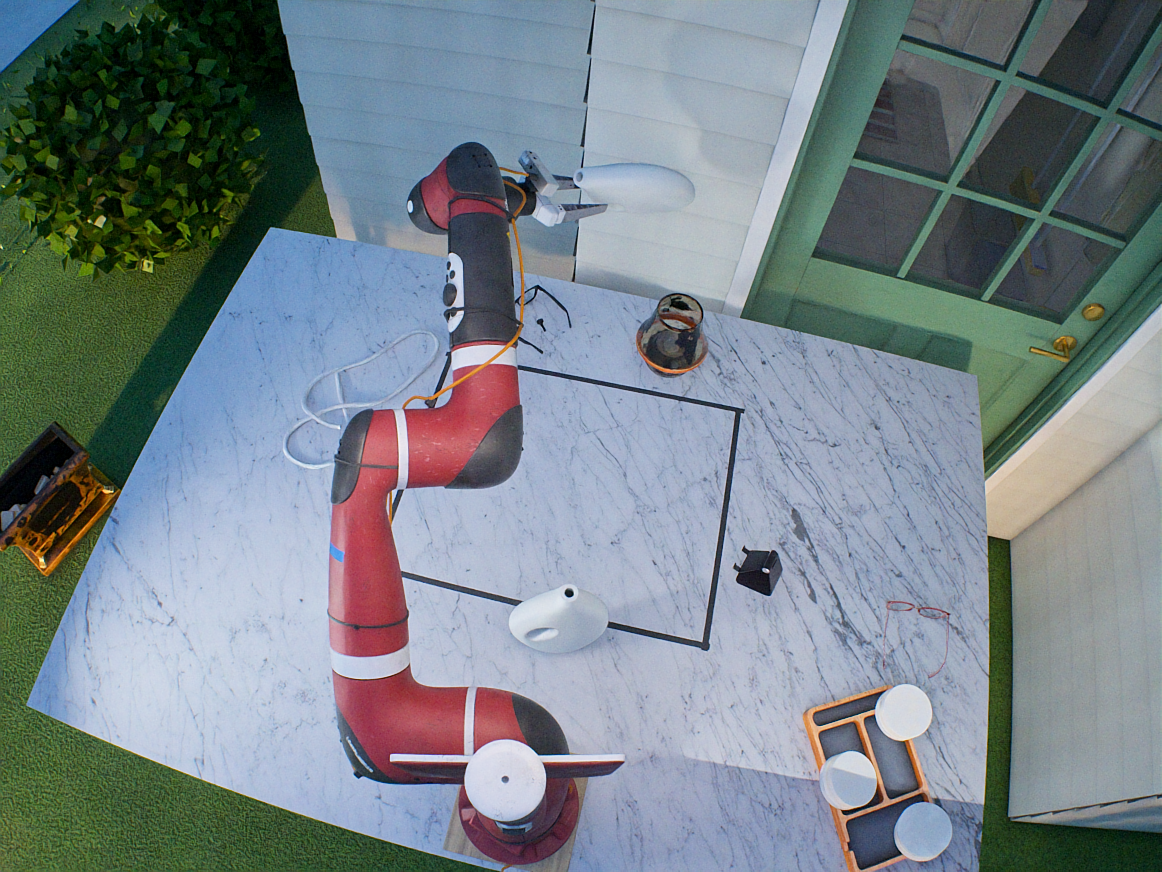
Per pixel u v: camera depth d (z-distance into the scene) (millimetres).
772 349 1781
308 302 1772
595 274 1884
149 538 1446
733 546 1522
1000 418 2109
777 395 1715
